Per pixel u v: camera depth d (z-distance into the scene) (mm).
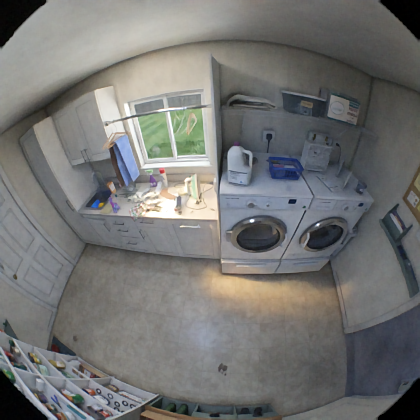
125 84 1161
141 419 377
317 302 1562
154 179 1882
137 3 190
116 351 1210
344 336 1130
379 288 881
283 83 1087
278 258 1706
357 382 538
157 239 1888
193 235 1744
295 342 1264
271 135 1410
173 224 1642
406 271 539
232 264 1782
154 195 1713
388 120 738
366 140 1147
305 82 1029
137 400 681
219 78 1138
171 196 1771
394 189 832
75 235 2138
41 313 1081
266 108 1065
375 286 947
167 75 1126
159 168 1886
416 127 414
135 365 1121
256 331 1441
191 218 1516
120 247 2190
